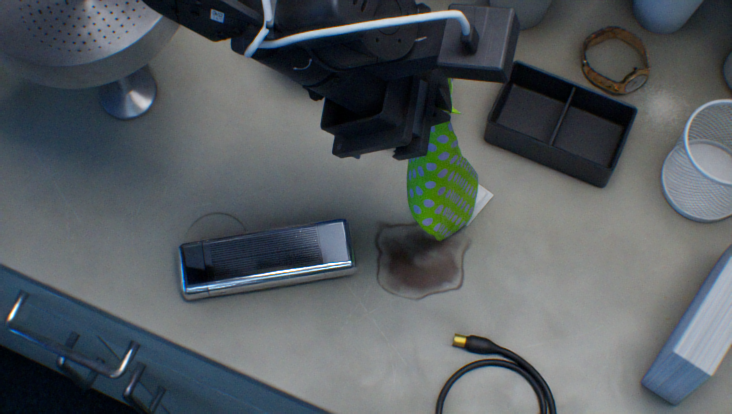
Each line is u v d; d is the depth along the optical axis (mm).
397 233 1079
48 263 1070
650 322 1048
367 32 688
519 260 1069
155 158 1107
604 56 1145
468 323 1048
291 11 697
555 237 1077
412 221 1083
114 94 1121
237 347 1041
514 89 1129
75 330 1273
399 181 1098
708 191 1090
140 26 944
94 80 915
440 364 1035
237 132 1117
